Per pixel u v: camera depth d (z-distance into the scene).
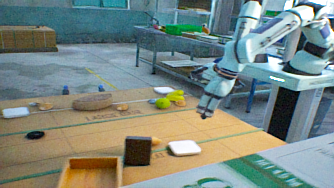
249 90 3.578
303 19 0.948
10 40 5.807
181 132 1.192
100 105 1.375
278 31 0.896
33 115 1.275
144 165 0.940
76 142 1.062
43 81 4.109
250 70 1.602
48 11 6.855
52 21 6.984
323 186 0.371
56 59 5.545
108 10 7.495
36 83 4.000
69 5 7.014
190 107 1.480
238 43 0.858
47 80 4.168
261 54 1.668
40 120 1.229
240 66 0.901
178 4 5.207
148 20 8.047
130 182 0.849
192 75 1.509
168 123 1.272
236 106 3.545
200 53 6.432
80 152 0.996
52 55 5.886
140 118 1.308
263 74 1.532
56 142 1.054
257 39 0.877
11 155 0.954
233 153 1.048
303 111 1.725
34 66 4.921
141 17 7.990
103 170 0.884
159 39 4.644
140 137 0.911
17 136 1.081
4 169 0.877
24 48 6.396
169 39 4.729
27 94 3.548
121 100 1.524
